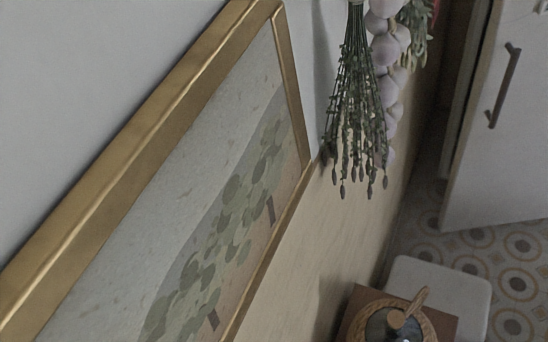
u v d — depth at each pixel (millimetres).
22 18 187
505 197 1774
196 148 299
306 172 534
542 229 2000
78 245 217
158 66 273
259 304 554
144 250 272
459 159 1545
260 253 461
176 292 320
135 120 255
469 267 1943
